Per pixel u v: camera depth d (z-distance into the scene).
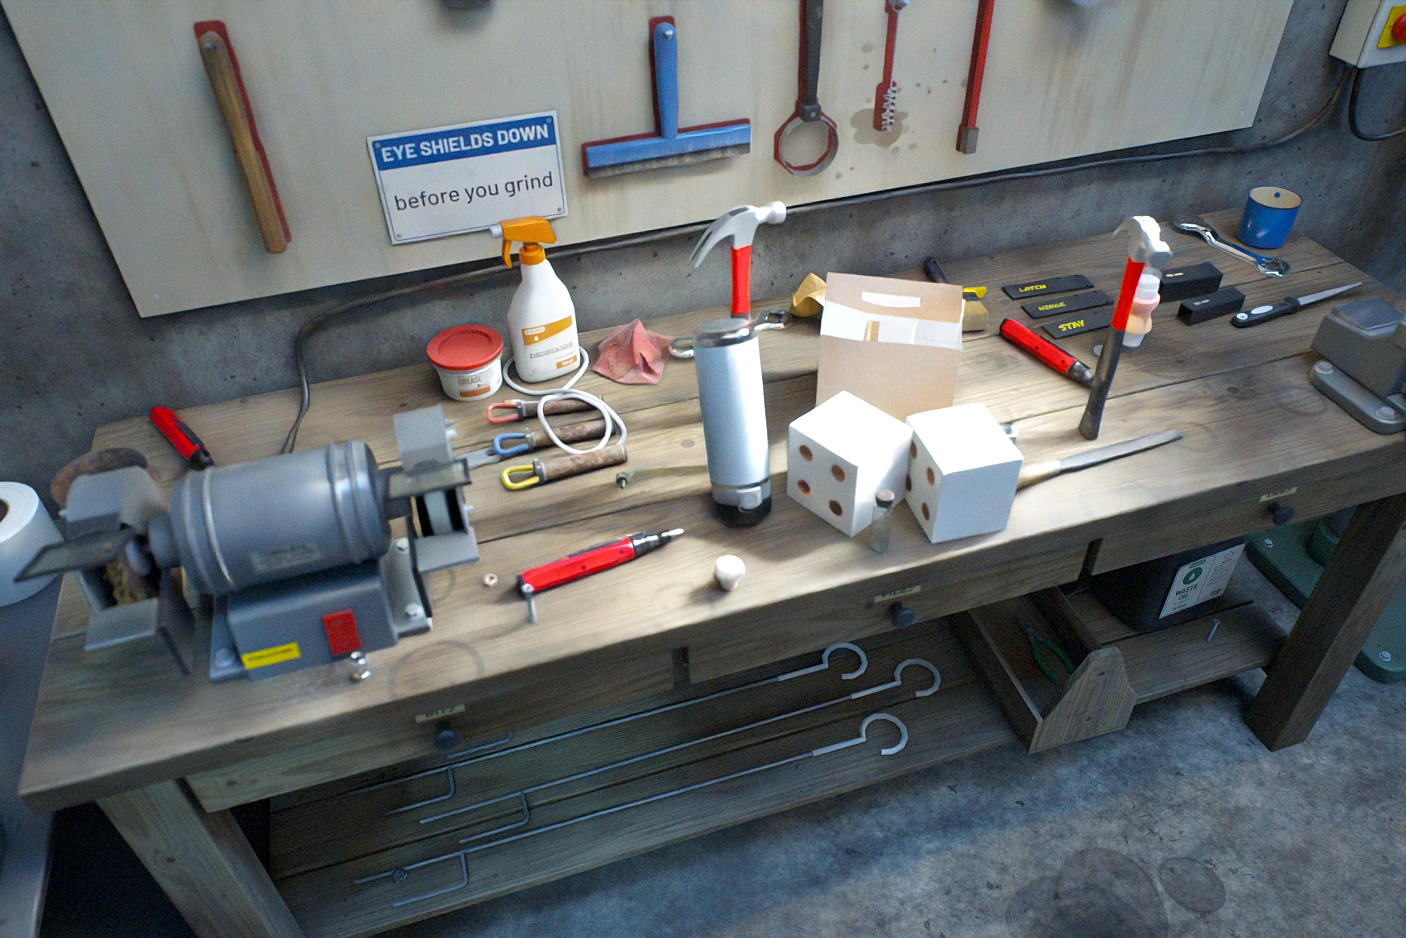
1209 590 2.055
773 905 1.888
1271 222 1.816
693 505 1.383
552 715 1.328
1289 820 1.987
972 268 1.831
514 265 1.577
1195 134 1.816
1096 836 1.973
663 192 1.578
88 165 1.314
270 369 1.588
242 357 1.562
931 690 1.983
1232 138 1.873
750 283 1.755
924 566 1.297
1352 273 1.784
